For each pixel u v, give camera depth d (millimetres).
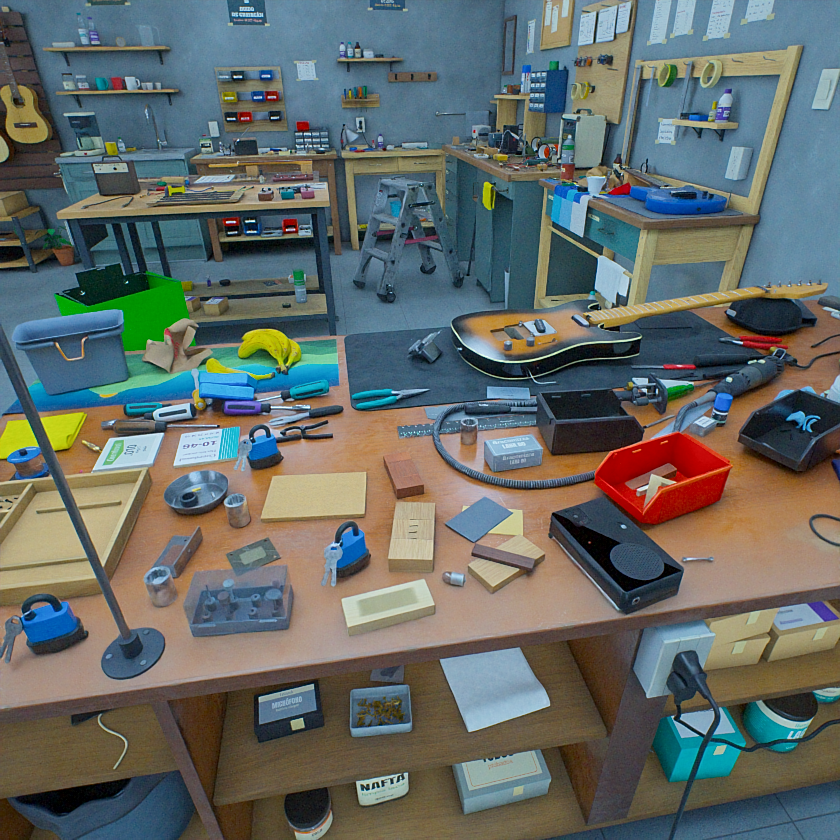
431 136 5307
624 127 3135
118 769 763
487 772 1074
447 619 701
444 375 1287
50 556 799
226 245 5429
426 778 1123
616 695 862
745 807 1193
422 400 1186
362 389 1234
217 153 4851
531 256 3471
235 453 1019
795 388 1210
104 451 1029
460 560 788
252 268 4885
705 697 692
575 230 2730
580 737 902
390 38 4868
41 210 5080
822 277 1950
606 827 1165
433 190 3883
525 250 3446
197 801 806
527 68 4273
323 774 858
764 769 1126
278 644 673
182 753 744
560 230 3418
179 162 4685
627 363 1326
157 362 1299
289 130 5098
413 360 1360
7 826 985
